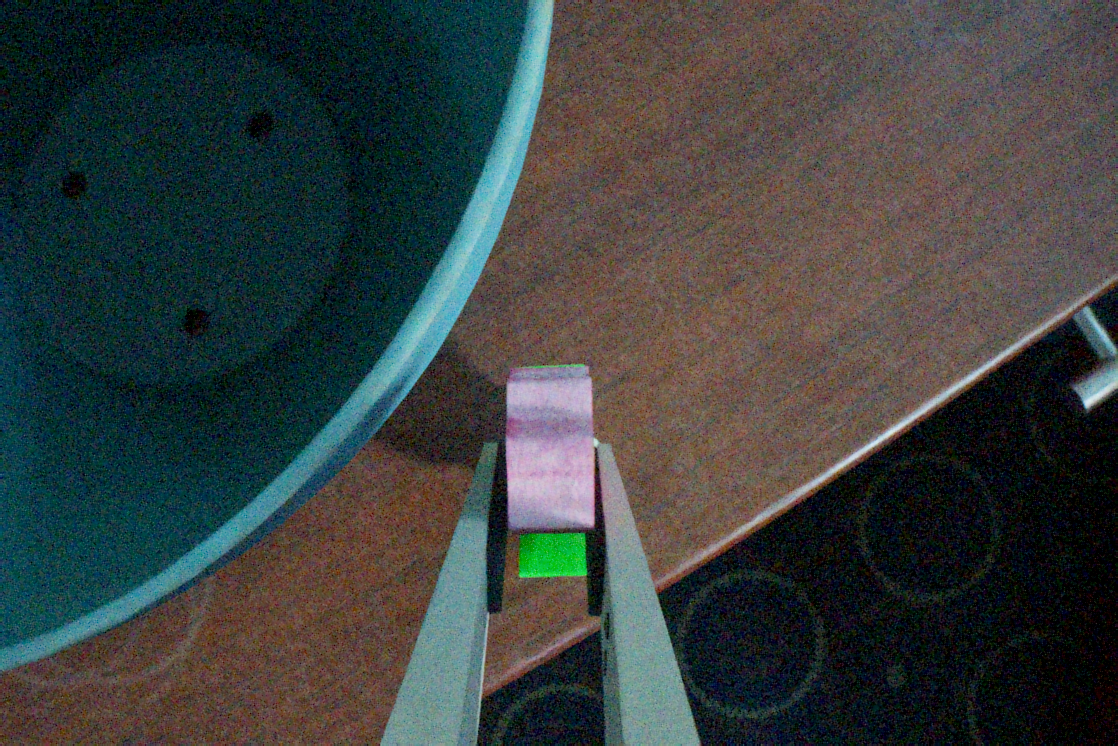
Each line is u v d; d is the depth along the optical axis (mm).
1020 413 919
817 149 207
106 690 224
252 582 220
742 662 946
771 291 206
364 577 216
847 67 208
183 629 222
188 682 220
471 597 121
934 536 924
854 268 204
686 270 210
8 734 227
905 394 199
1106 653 763
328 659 215
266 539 220
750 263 208
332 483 219
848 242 204
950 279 200
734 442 205
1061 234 196
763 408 204
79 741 224
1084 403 254
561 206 216
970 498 921
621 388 210
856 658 926
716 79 213
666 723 96
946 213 201
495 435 214
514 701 982
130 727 222
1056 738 881
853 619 931
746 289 207
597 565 134
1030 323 195
